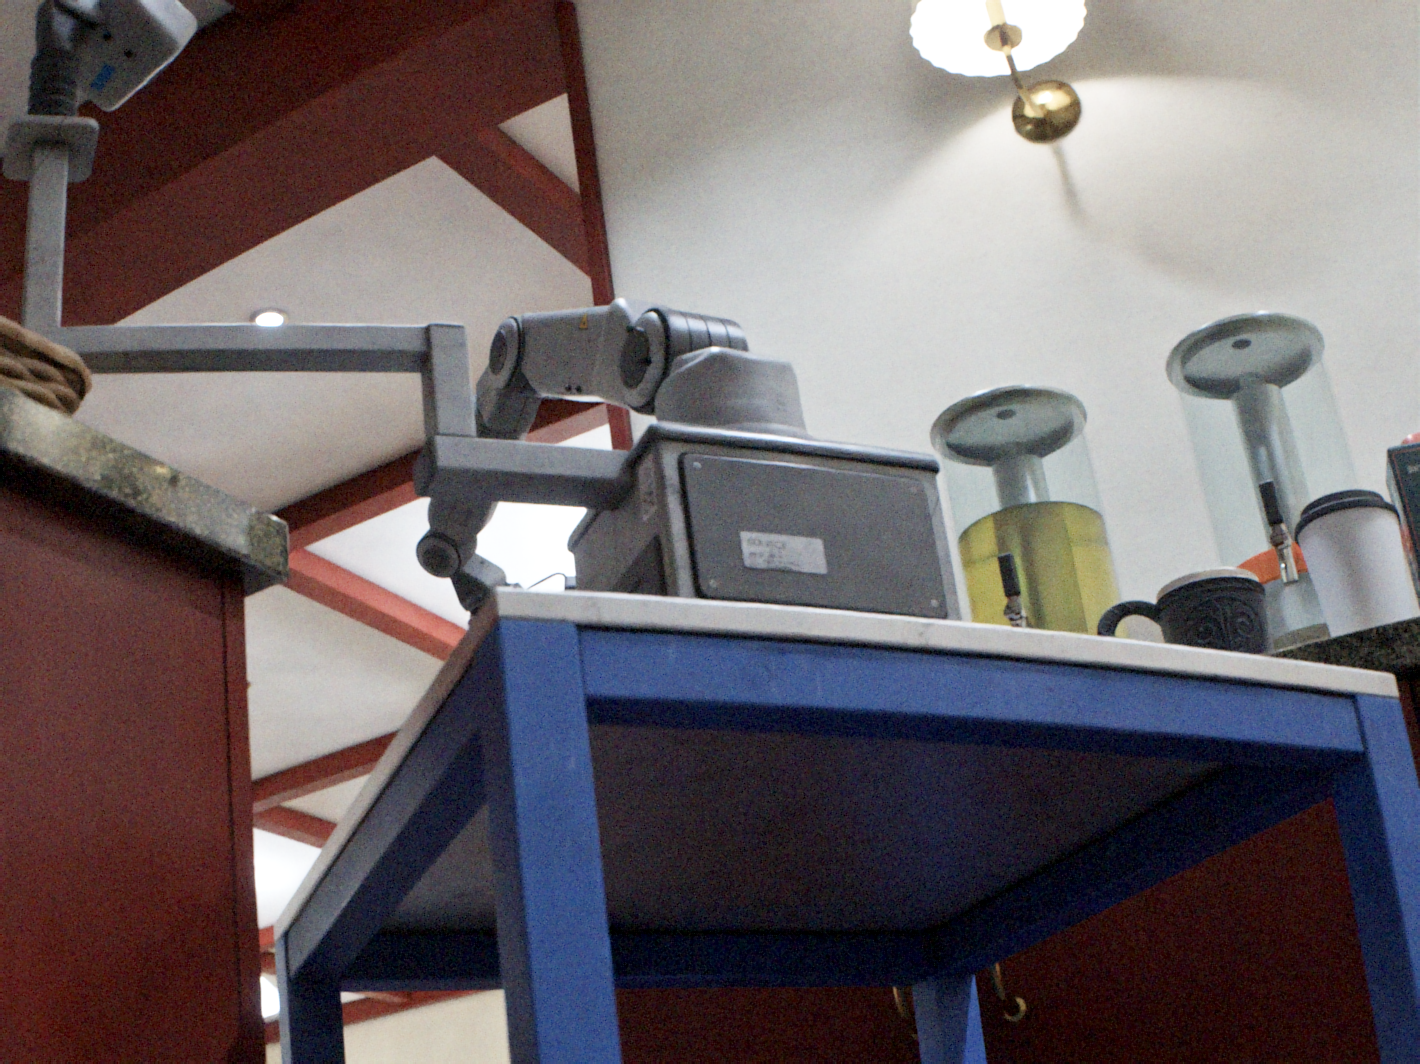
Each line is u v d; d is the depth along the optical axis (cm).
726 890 129.8
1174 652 94.9
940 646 89.9
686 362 121.1
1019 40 211.4
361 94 288.4
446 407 110.4
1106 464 215.4
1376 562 138.4
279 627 582.3
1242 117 208.5
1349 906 135.8
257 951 101.9
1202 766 110.5
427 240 387.3
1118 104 218.0
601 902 81.1
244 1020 99.9
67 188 322.5
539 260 399.1
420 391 451.4
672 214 254.7
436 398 110.4
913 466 115.0
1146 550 211.7
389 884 108.8
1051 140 223.0
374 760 684.3
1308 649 137.4
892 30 237.8
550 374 144.4
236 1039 99.4
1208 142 210.8
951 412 199.6
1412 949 96.3
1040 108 216.5
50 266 107.6
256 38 299.5
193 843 99.2
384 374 441.6
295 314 410.8
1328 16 202.7
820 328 239.3
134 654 97.5
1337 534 139.7
